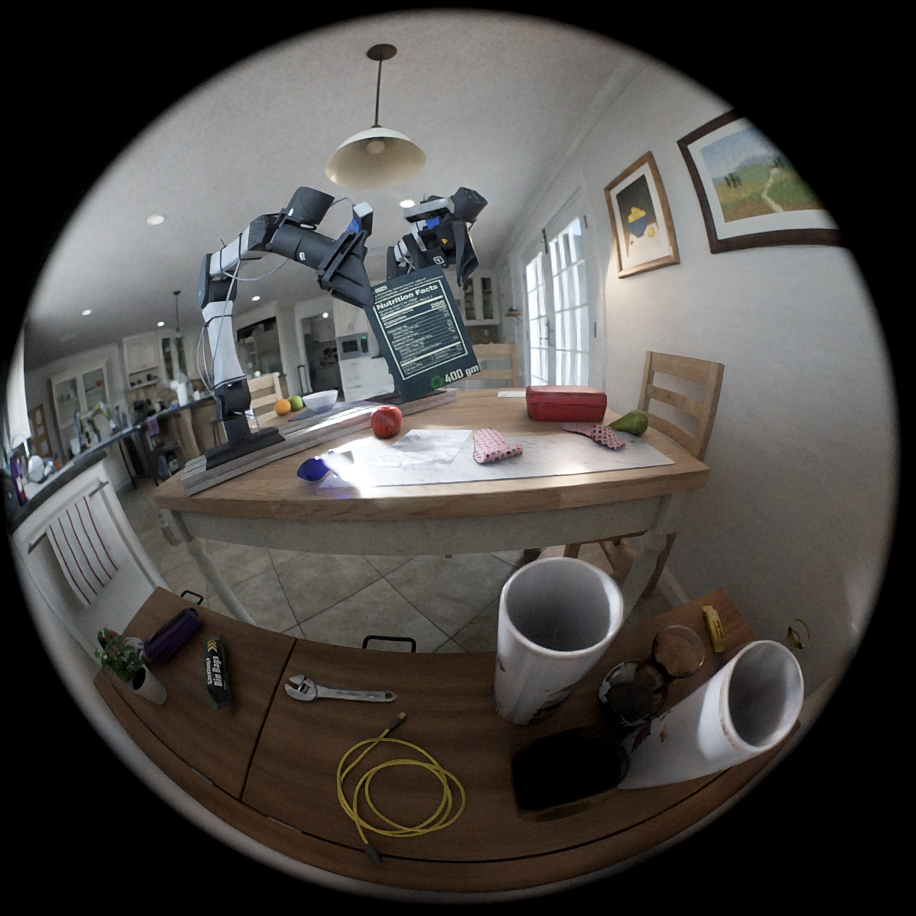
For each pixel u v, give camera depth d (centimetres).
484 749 23.9
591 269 126.3
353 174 51.0
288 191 110.6
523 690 21.1
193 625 36.0
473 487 38.4
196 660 29.8
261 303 387.9
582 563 25.3
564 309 182.6
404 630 90.2
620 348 117.8
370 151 42.2
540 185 140.9
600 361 138.5
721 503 60.1
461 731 27.2
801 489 27.3
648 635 36.3
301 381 539.1
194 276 169.4
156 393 297.6
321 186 119.3
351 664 38.7
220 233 122.4
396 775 19.6
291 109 33.7
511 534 44.6
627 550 114.9
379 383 493.2
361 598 105.2
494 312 463.4
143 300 139.5
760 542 40.8
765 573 36.2
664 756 8.7
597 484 36.2
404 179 56.3
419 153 44.5
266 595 101.5
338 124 58.6
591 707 27.1
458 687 34.9
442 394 89.3
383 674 37.3
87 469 36.4
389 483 40.8
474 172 130.5
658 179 43.9
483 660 39.6
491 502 37.4
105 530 42.8
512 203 181.0
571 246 143.4
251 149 50.5
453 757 22.9
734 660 9.4
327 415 74.0
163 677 21.2
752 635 23.5
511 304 355.9
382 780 18.5
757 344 38.1
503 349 131.1
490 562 122.6
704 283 51.5
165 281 138.8
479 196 37.5
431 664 39.4
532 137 81.7
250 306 380.1
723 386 56.2
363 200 156.8
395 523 44.0
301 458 54.3
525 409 77.5
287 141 58.1
